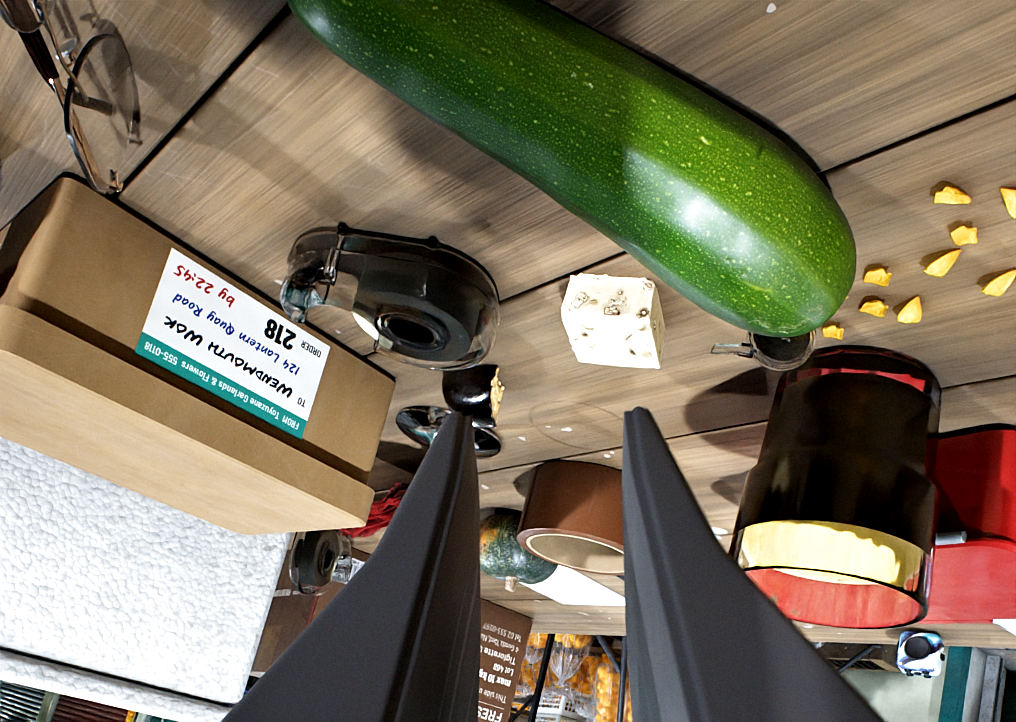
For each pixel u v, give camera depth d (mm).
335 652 74
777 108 264
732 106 267
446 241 368
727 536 640
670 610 77
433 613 80
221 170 356
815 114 263
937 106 250
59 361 372
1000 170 267
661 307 378
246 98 312
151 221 406
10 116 354
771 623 74
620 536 559
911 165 273
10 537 625
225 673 725
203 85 311
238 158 346
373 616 77
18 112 350
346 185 347
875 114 258
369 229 372
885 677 3755
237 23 280
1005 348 351
